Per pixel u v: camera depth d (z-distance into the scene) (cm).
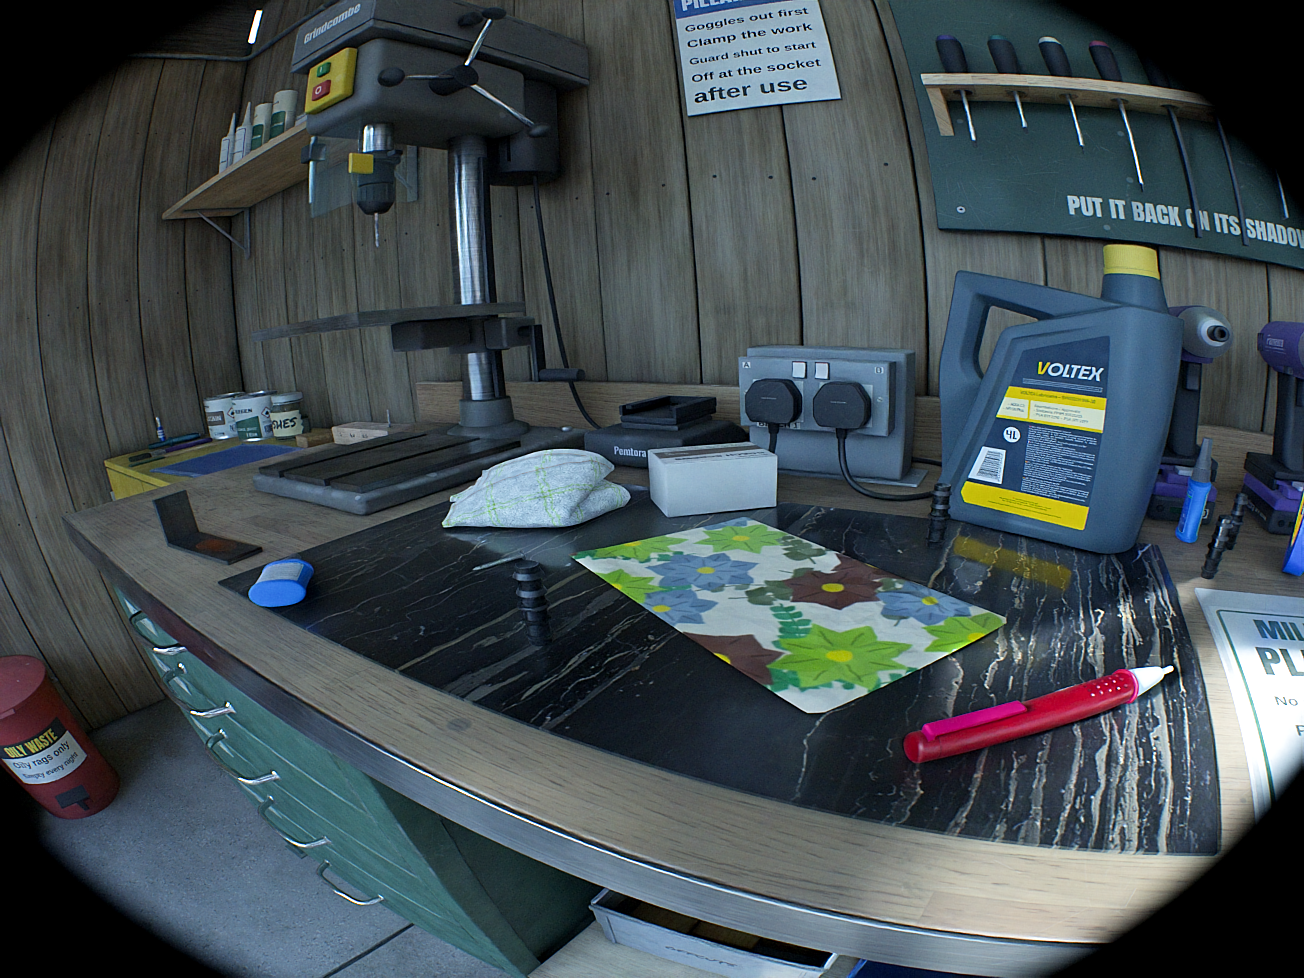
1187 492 42.2
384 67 51.2
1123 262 35.0
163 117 106.6
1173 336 34.0
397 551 50.1
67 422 115.4
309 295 128.8
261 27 110.5
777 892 16.5
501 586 43.0
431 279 108.0
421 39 52.5
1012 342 43.6
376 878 60.5
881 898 15.4
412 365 118.1
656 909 69.6
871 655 31.5
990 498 48.7
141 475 105.4
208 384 148.5
